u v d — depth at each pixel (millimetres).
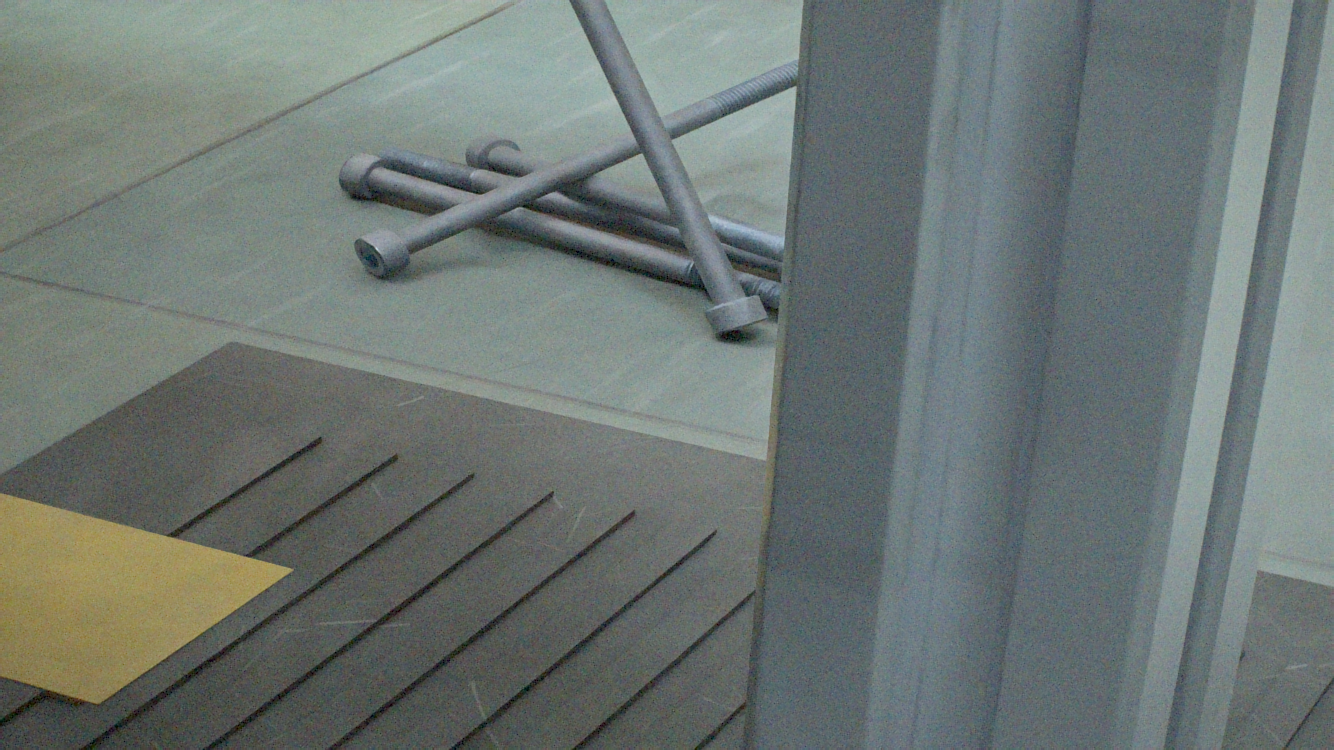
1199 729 306
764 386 551
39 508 490
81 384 543
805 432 278
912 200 262
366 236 589
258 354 551
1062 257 258
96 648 449
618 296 587
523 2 757
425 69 708
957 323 274
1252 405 284
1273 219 273
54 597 463
